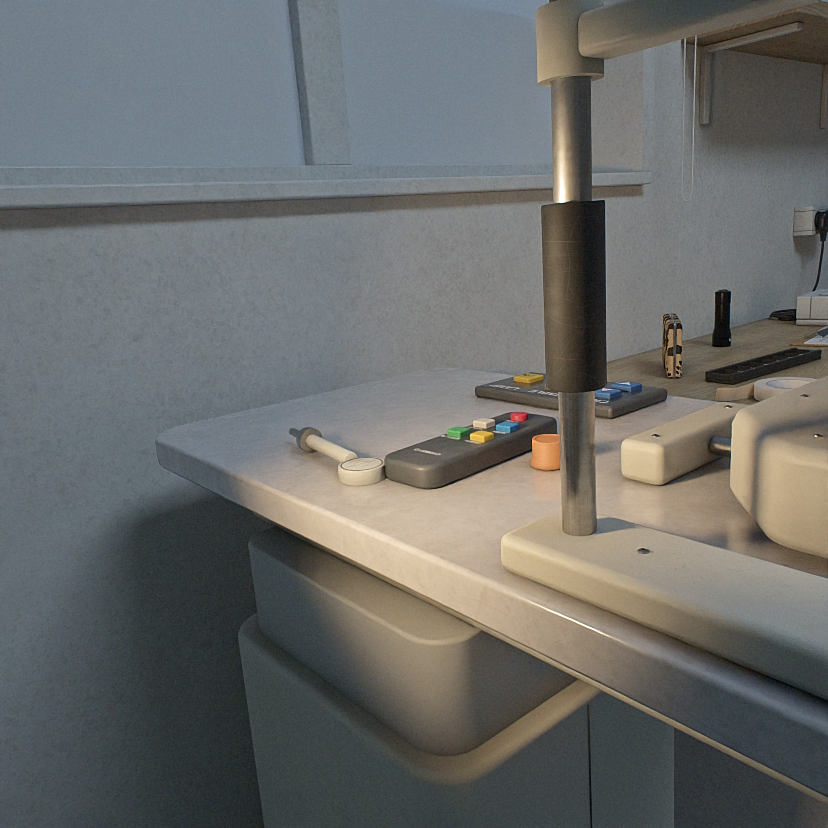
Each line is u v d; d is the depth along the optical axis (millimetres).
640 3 300
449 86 1270
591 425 378
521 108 1386
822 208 1795
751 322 1702
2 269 744
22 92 870
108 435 832
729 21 286
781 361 1193
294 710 720
